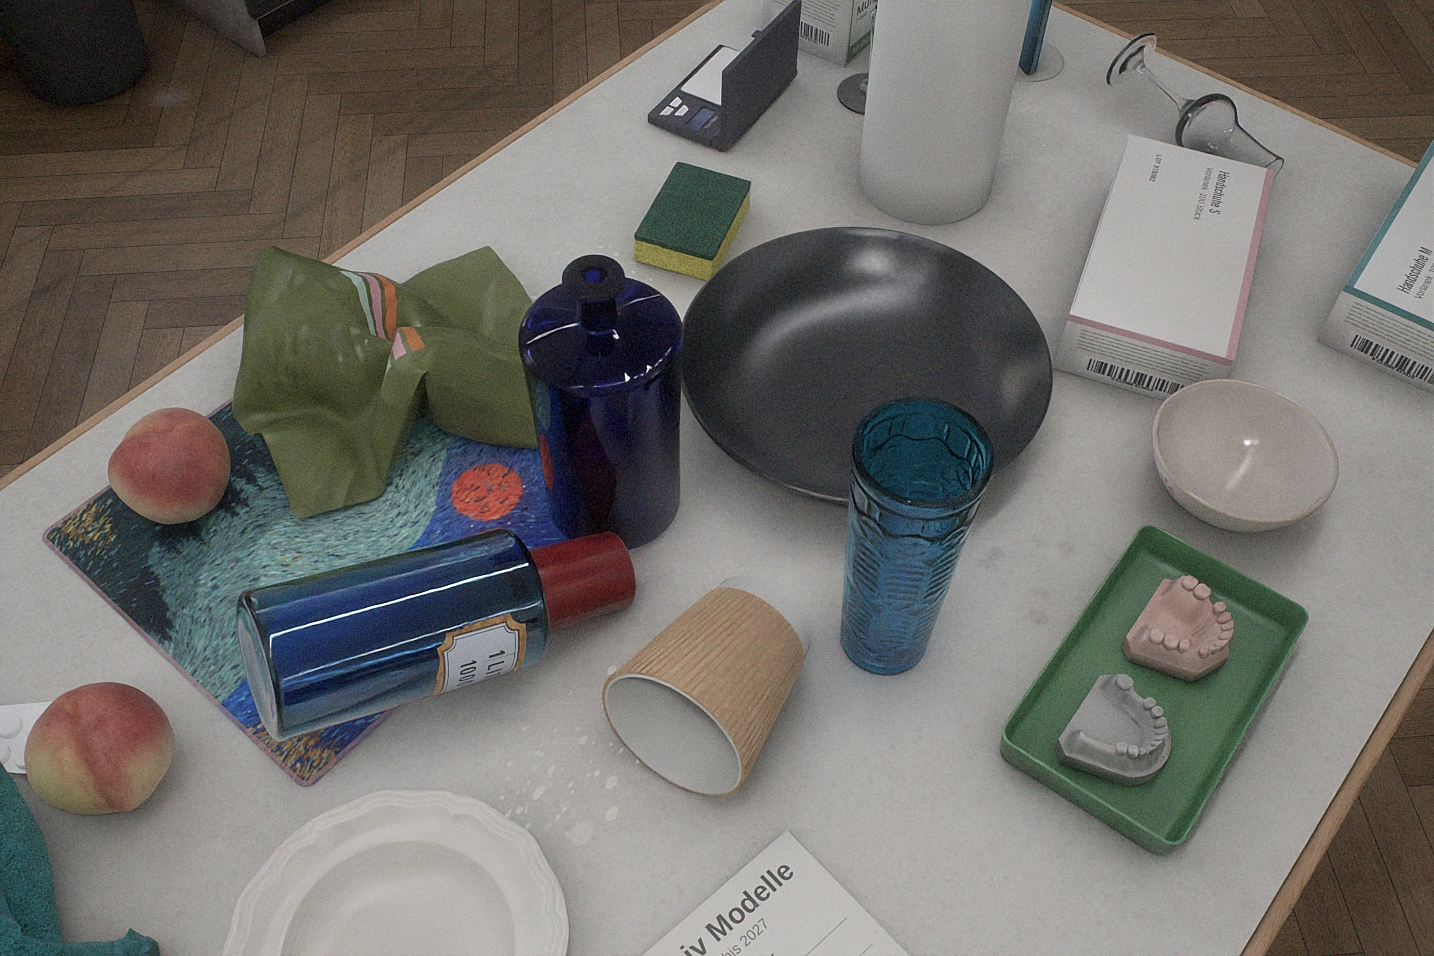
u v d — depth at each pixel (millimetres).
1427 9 2896
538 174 1201
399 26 2801
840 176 1204
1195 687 888
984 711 877
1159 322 1010
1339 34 2831
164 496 910
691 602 926
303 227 2417
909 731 868
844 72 1300
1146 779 839
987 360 1040
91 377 2190
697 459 1004
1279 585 941
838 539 960
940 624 918
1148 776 836
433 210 1170
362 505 972
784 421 1015
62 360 2212
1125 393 1049
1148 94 1285
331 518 964
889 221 1168
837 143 1233
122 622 910
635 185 1193
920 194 1139
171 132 2579
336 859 779
